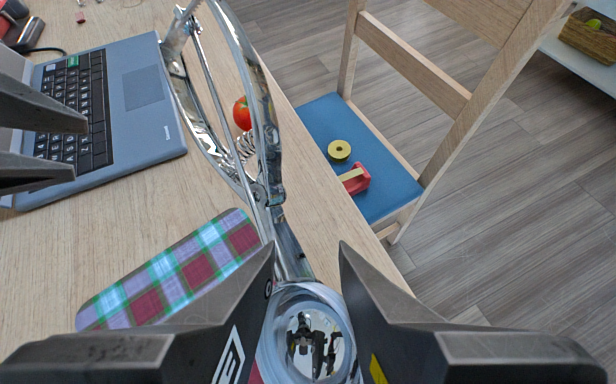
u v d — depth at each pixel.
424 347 0.052
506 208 1.105
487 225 1.075
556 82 1.426
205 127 0.177
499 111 1.355
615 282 0.948
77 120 0.105
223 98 0.448
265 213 0.135
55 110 0.099
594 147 1.219
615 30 1.329
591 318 0.900
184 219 0.344
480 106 0.459
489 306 0.935
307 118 0.789
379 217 0.634
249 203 0.132
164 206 0.355
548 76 1.451
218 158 0.164
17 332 0.291
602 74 1.242
